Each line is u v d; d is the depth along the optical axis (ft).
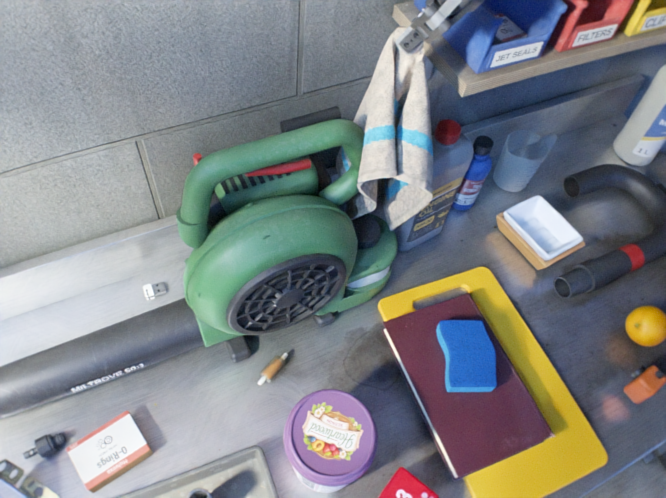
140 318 2.449
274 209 2.161
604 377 2.776
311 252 2.217
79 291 2.815
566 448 2.524
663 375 2.582
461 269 3.091
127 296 2.848
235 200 2.278
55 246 2.589
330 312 2.797
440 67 2.181
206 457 2.426
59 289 2.732
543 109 3.430
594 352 2.853
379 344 2.789
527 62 2.176
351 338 2.799
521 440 2.432
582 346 2.869
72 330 2.720
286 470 2.419
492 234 3.249
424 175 2.007
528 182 3.509
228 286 2.167
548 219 3.201
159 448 2.433
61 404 2.509
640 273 3.164
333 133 2.055
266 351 2.727
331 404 2.226
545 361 2.770
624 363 2.825
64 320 2.747
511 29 2.208
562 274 3.121
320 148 2.064
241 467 2.401
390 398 2.636
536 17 2.137
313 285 2.443
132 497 2.216
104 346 2.355
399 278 3.027
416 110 1.930
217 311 2.269
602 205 3.443
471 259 3.135
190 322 2.452
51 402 2.510
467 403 2.511
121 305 2.817
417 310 2.767
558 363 2.804
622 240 3.290
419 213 2.838
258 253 2.124
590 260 3.016
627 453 2.556
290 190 2.366
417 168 1.986
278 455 2.452
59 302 2.801
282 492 2.367
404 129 1.965
